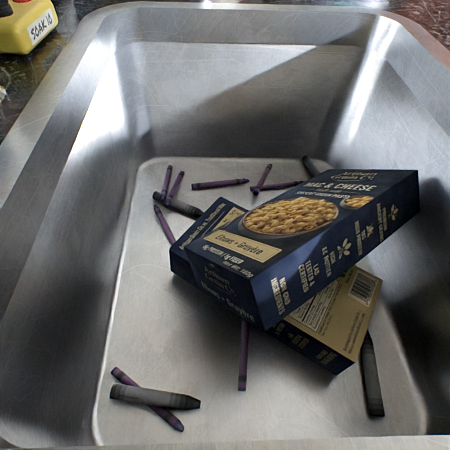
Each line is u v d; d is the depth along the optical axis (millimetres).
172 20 334
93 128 290
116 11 315
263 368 307
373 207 252
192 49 364
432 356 280
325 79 397
